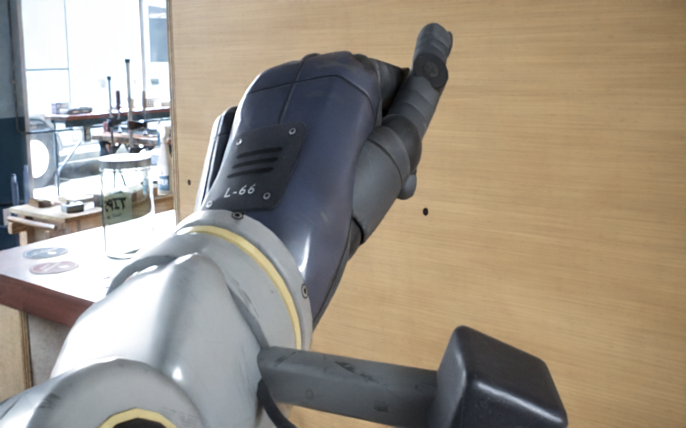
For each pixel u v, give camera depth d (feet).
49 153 35.292
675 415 2.407
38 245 5.641
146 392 0.560
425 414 0.596
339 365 0.648
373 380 0.619
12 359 4.924
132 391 0.548
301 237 0.826
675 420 2.409
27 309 4.749
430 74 1.059
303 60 1.028
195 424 0.594
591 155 2.472
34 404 0.499
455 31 2.717
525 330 2.689
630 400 2.490
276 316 0.726
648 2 2.311
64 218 10.369
